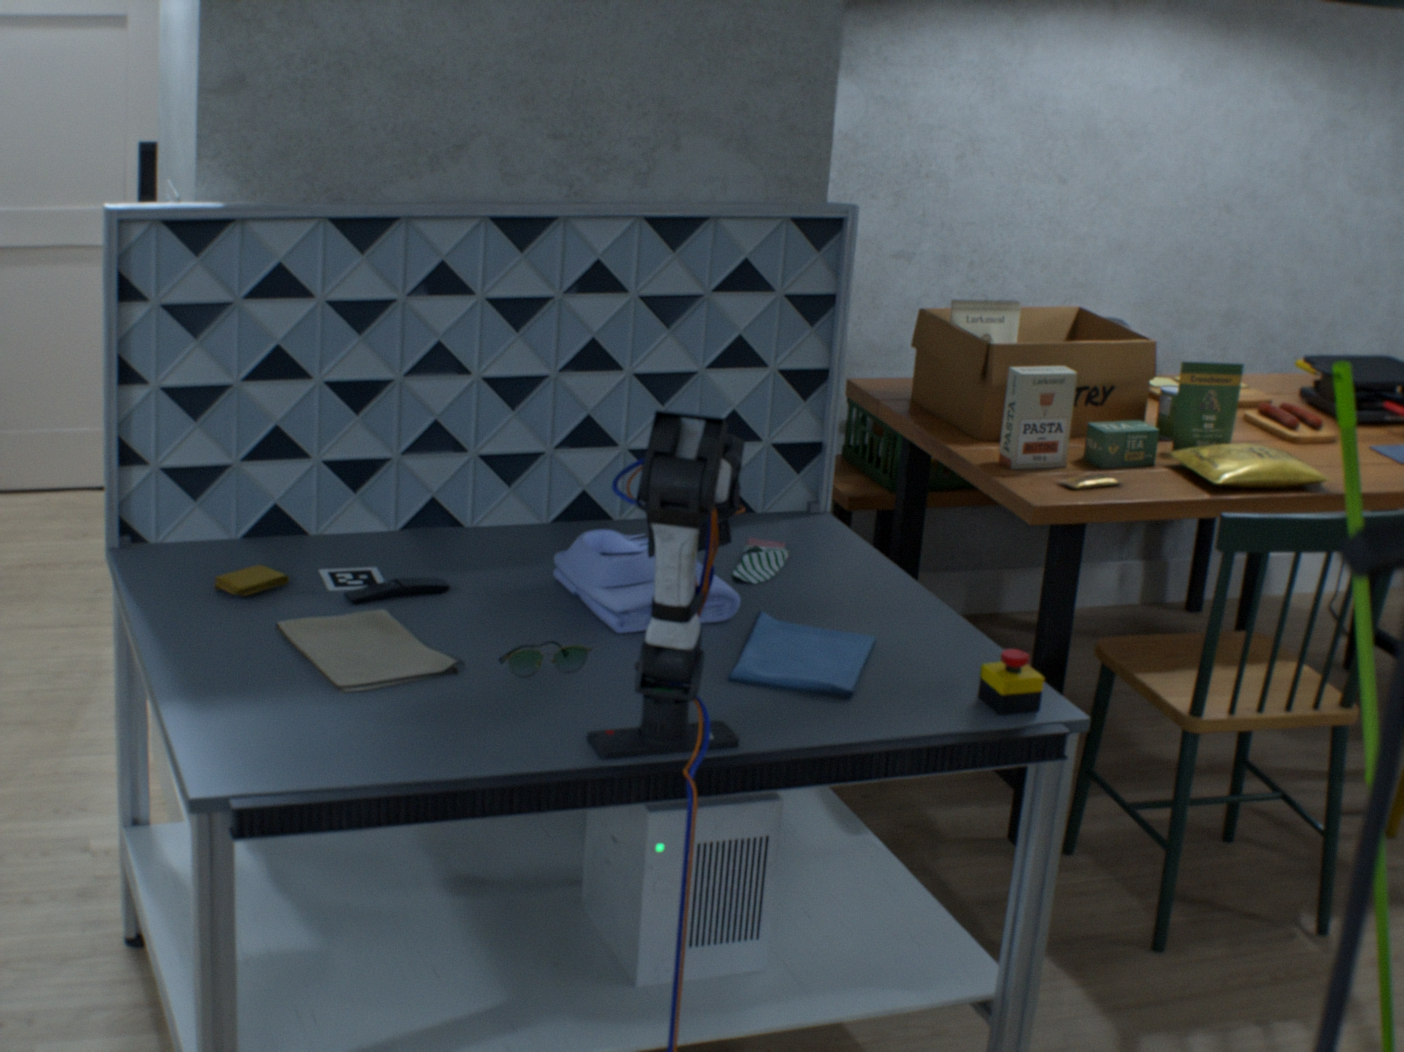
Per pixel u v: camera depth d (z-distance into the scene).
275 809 2.662
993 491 4.100
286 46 3.433
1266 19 5.288
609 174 3.688
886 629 3.387
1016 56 5.096
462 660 3.140
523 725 2.940
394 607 3.319
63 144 5.638
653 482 2.749
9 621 5.022
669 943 3.232
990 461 4.202
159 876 3.439
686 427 2.824
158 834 3.576
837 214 3.734
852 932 3.448
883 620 3.423
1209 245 5.448
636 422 3.750
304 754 2.798
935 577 5.484
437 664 3.099
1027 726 3.070
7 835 4.017
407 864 3.553
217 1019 2.787
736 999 3.226
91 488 5.990
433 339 3.569
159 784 4.281
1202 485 4.161
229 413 3.486
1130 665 4.039
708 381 3.773
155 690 2.951
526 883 3.524
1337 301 5.639
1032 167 5.208
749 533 3.780
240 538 3.683
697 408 3.783
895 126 5.054
